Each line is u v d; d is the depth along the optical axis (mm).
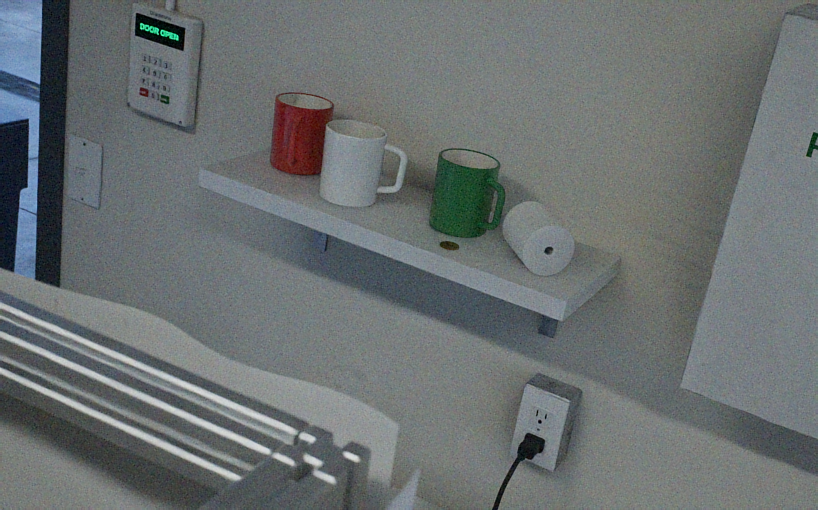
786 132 1128
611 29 1335
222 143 1636
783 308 1182
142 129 1694
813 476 1385
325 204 1371
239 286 1699
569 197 1421
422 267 1303
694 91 1313
